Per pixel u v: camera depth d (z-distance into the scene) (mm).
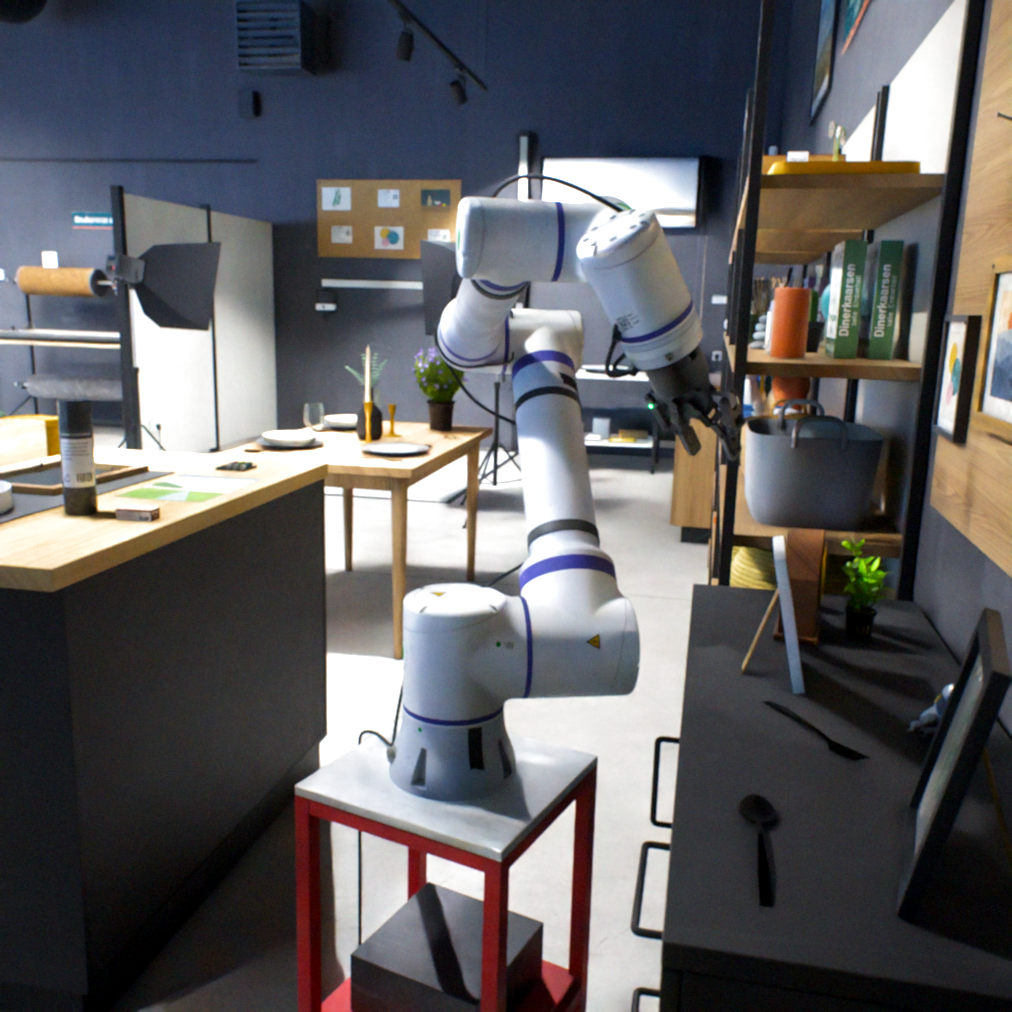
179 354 7826
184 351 7897
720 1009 839
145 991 1905
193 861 2089
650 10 8230
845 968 813
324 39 8837
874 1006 809
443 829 1350
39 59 9435
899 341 2239
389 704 3275
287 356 9505
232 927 2101
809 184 1867
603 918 2162
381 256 9103
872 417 2534
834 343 2150
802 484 2057
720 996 837
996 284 1385
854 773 1155
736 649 1565
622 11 8276
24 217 9793
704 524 5620
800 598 1594
